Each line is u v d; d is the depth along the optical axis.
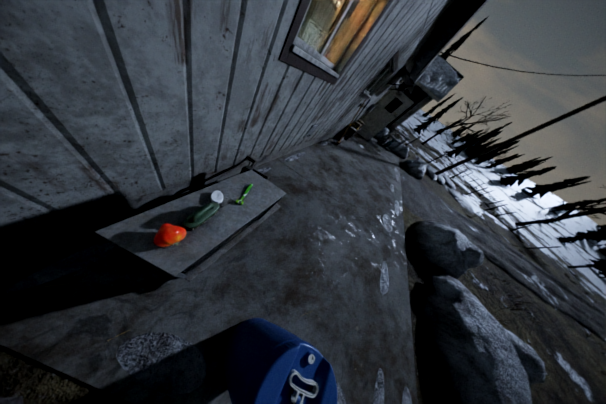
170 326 0.876
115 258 0.931
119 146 0.659
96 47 0.414
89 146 0.585
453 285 2.095
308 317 1.260
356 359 1.246
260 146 1.641
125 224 0.514
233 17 0.567
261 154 1.854
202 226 0.629
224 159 1.347
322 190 2.530
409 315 1.811
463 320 1.761
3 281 0.713
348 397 1.074
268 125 1.394
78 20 0.365
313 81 1.311
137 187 0.918
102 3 0.369
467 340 1.610
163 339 0.835
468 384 1.406
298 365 0.597
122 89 0.520
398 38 1.843
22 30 0.331
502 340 1.613
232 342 0.847
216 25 0.552
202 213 0.582
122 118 0.585
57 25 0.353
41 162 0.527
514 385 1.380
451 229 3.035
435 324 1.815
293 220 1.820
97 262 0.886
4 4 0.300
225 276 1.150
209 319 0.970
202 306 0.990
